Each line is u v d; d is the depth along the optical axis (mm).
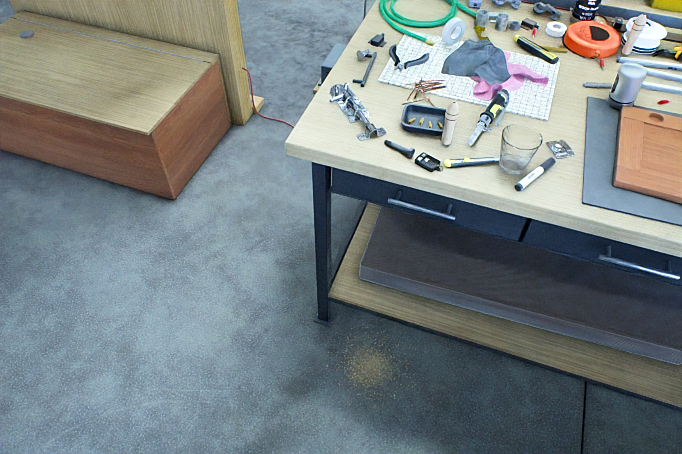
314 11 3401
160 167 2193
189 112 2264
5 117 2319
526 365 1857
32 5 2557
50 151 2396
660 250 1123
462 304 1745
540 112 1350
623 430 1716
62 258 2131
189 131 2305
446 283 1714
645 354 1646
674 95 1411
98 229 2229
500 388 1803
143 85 2211
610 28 1551
